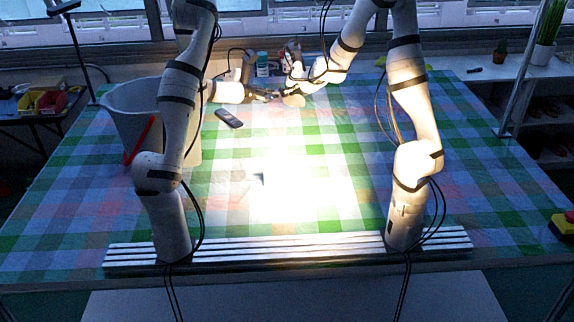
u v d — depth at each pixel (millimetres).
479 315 1790
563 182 2855
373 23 4028
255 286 1943
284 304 1860
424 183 1025
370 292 1902
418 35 970
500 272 2250
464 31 2739
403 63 964
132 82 1594
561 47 2817
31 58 2630
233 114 1891
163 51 2667
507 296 2125
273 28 3992
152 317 1819
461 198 1396
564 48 2823
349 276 1214
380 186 1457
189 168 1566
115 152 1664
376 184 1466
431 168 991
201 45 1011
